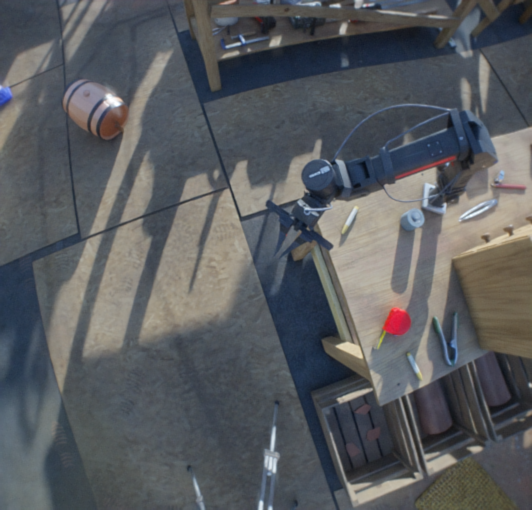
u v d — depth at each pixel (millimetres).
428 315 781
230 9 1259
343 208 841
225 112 1846
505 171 854
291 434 1499
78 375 1578
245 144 1799
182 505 1431
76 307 1650
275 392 1544
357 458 1458
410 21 1596
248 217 1726
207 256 1683
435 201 793
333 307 1369
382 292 797
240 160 1781
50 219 1754
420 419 1473
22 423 1533
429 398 1428
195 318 1625
